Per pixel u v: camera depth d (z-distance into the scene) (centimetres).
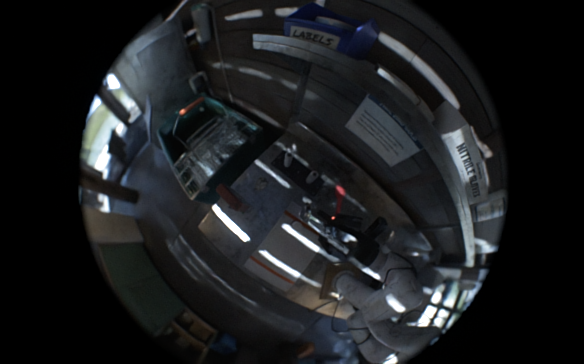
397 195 55.0
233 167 66.3
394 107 10.2
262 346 56.3
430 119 10.2
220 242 41.0
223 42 35.2
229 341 45.2
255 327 72.6
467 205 6.2
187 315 47.7
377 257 17.2
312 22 6.3
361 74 9.8
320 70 33.9
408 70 15.0
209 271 93.6
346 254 22.8
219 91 88.0
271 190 51.8
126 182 89.9
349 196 56.2
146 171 110.6
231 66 52.7
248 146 66.1
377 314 9.6
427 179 32.7
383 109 31.0
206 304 73.3
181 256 90.4
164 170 119.9
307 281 40.5
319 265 43.7
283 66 39.9
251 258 40.9
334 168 59.9
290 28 8.5
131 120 129.9
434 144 8.7
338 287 36.4
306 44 9.7
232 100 89.3
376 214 55.2
